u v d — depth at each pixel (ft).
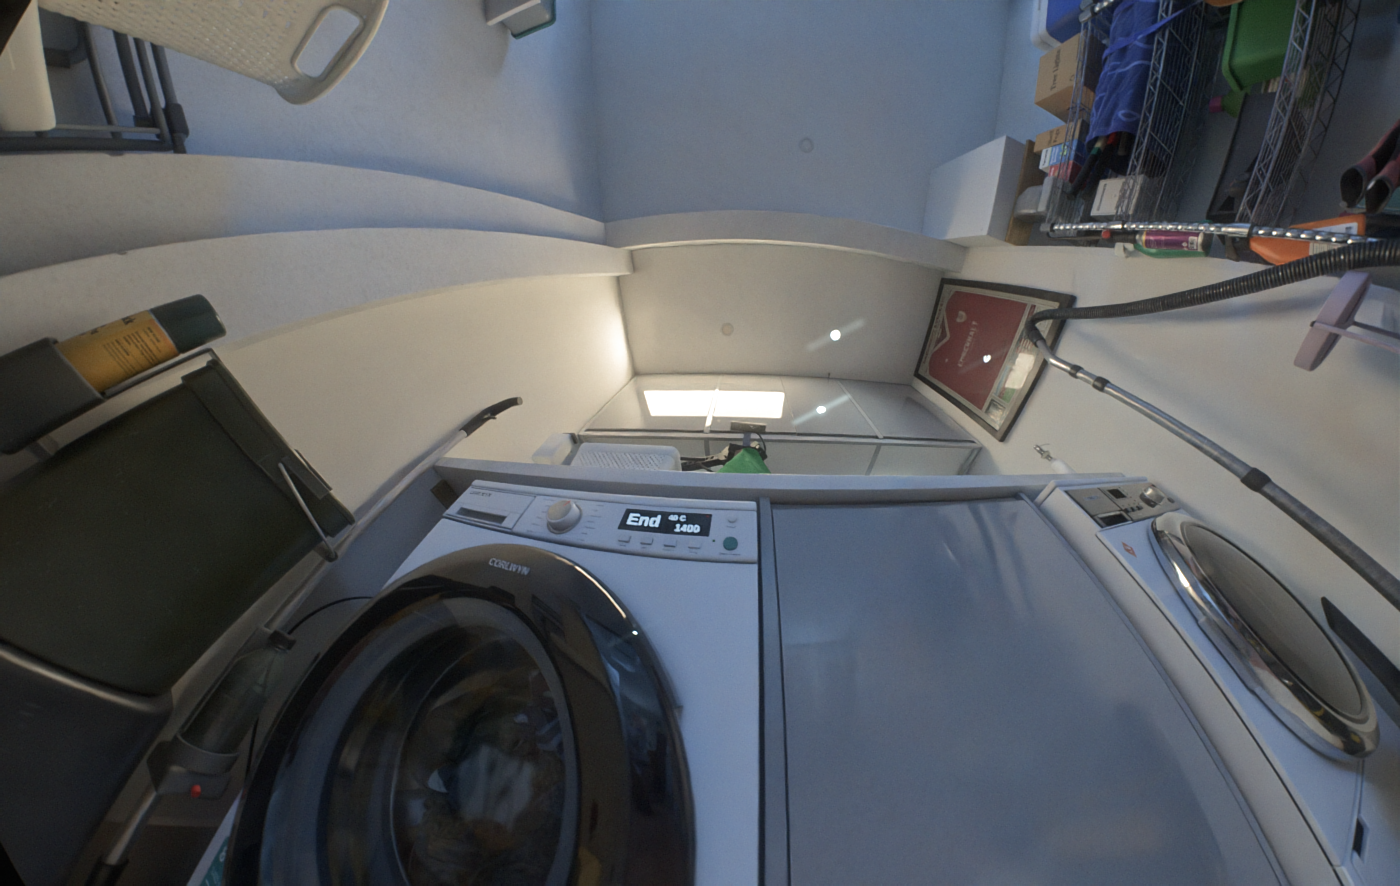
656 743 0.412
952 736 0.463
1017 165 1.661
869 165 3.122
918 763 0.427
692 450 3.760
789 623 0.850
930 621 0.795
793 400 4.471
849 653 0.743
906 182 3.197
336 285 0.515
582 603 0.682
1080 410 1.817
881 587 0.943
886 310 4.587
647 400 4.452
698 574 0.954
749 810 0.360
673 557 1.015
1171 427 0.681
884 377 5.496
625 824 0.256
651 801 0.305
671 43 1.911
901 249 3.467
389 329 0.994
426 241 0.937
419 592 0.571
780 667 0.767
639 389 4.889
